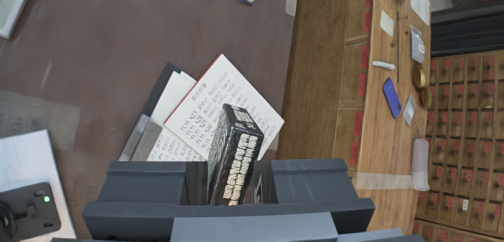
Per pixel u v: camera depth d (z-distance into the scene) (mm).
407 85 1163
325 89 1165
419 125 1240
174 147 484
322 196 82
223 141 156
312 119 1199
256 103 577
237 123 157
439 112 1923
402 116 1139
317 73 1217
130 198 76
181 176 86
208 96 515
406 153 1169
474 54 1751
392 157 1098
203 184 137
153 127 455
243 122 166
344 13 1138
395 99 1086
